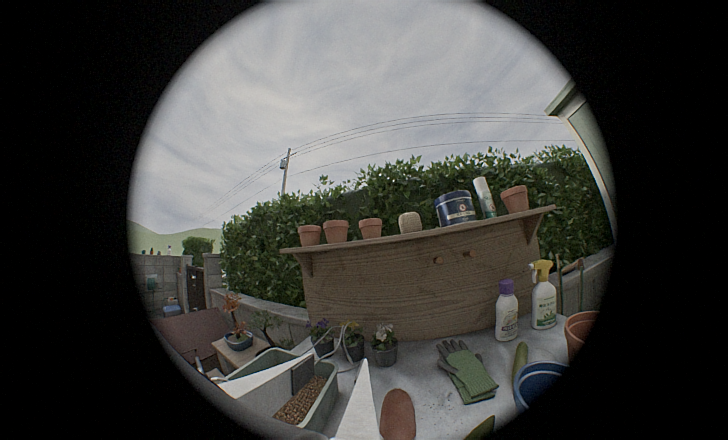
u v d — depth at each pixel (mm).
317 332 402
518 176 572
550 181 492
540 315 235
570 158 468
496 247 425
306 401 155
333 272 562
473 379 177
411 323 449
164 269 1257
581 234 395
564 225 426
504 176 626
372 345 364
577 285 273
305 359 71
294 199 950
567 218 465
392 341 384
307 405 147
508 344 244
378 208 736
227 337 481
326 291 553
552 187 490
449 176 670
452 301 431
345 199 860
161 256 1245
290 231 859
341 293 536
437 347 344
